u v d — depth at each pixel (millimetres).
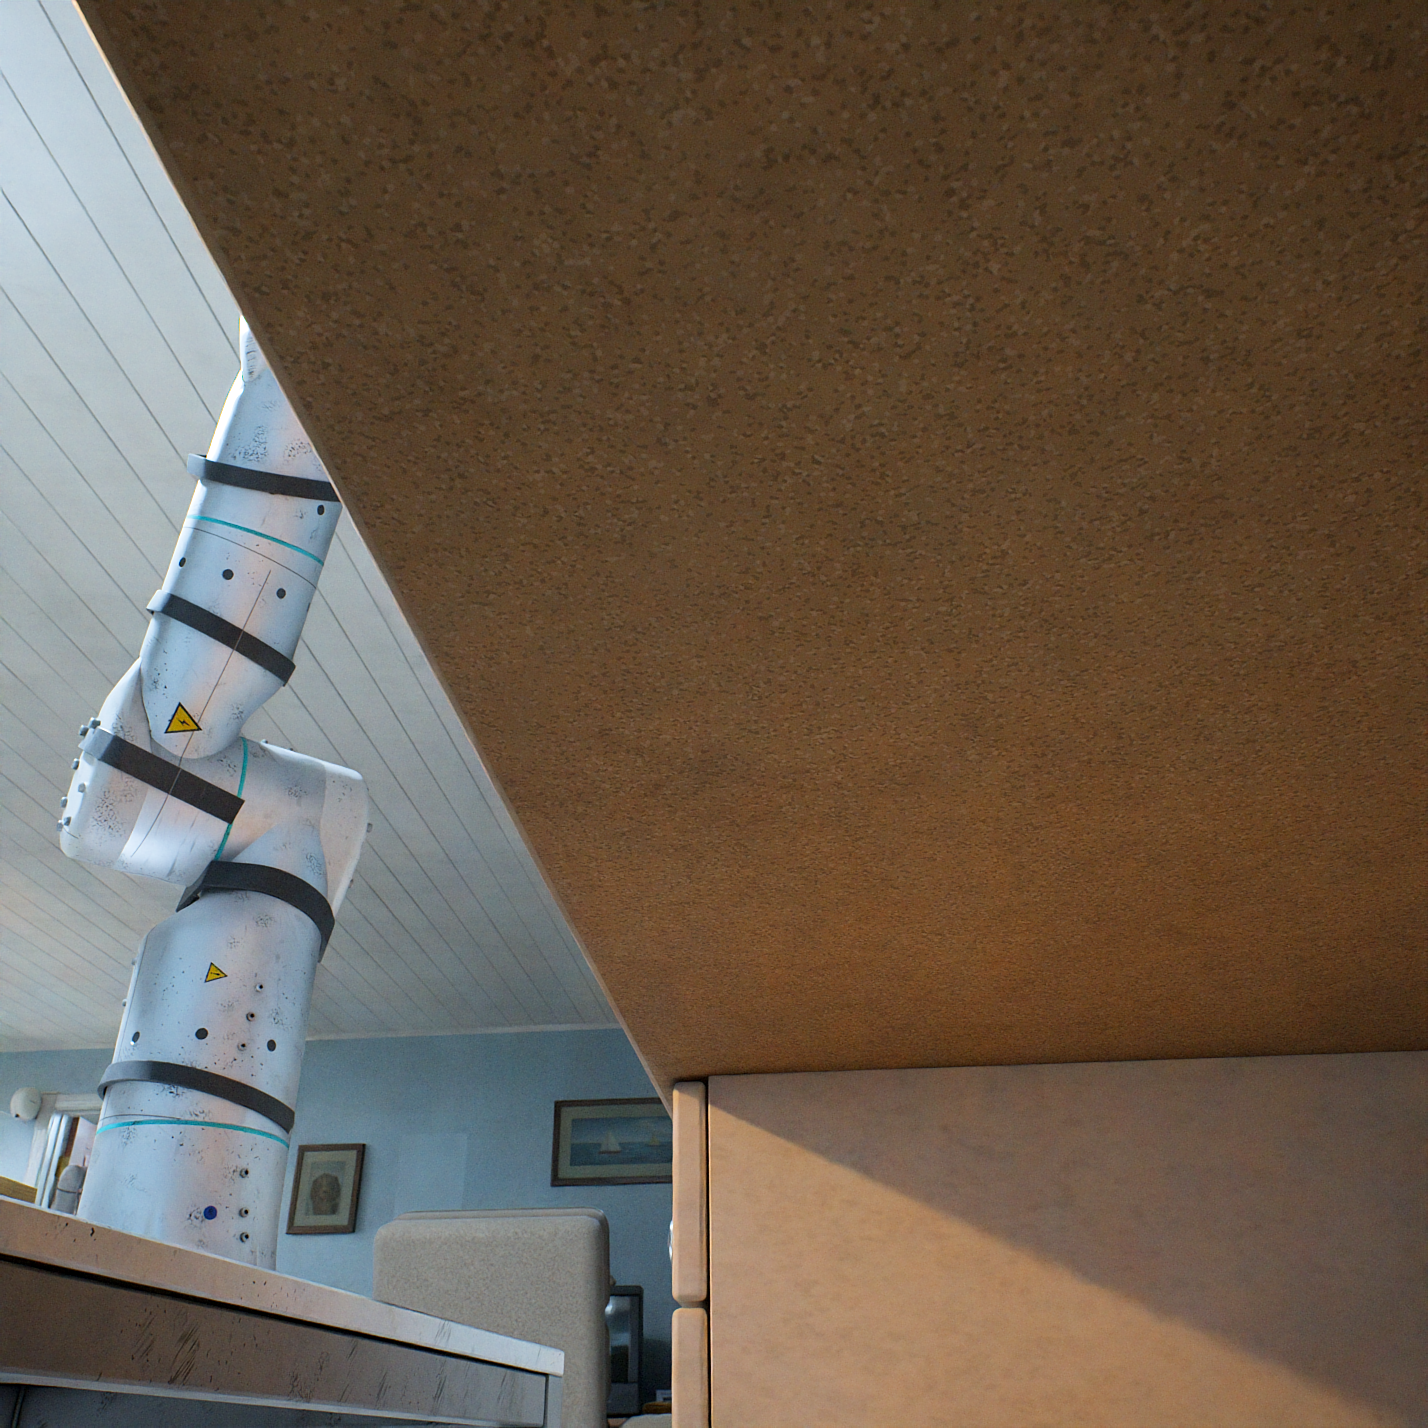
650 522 304
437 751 3572
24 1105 5702
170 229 2075
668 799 429
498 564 318
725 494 296
